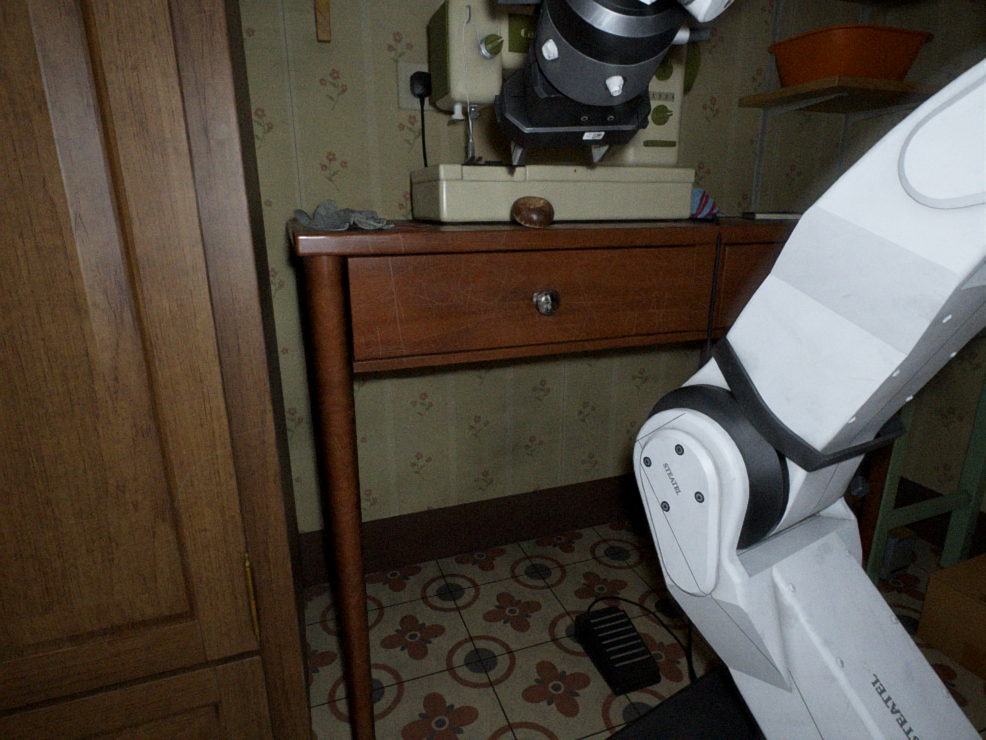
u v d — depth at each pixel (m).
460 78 0.752
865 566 1.032
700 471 0.453
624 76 0.365
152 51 0.476
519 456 1.313
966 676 0.982
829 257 0.378
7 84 0.451
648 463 0.499
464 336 0.648
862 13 1.315
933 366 0.419
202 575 0.605
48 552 0.549
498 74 0.768
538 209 0.648
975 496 1.203
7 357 0.497
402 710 0.919
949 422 1.300
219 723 0.661
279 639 0.676
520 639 1.068
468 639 1.069
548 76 0.390
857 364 0.389
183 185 0.508
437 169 0.746
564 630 1.091
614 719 0.902
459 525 1.306
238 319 0.570
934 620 1.038
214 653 0.632
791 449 0.430
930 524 1.363
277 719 0.704
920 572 1.259
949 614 1.013
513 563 1.295
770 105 1.251
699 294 0.748
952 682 0.970
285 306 1.055
